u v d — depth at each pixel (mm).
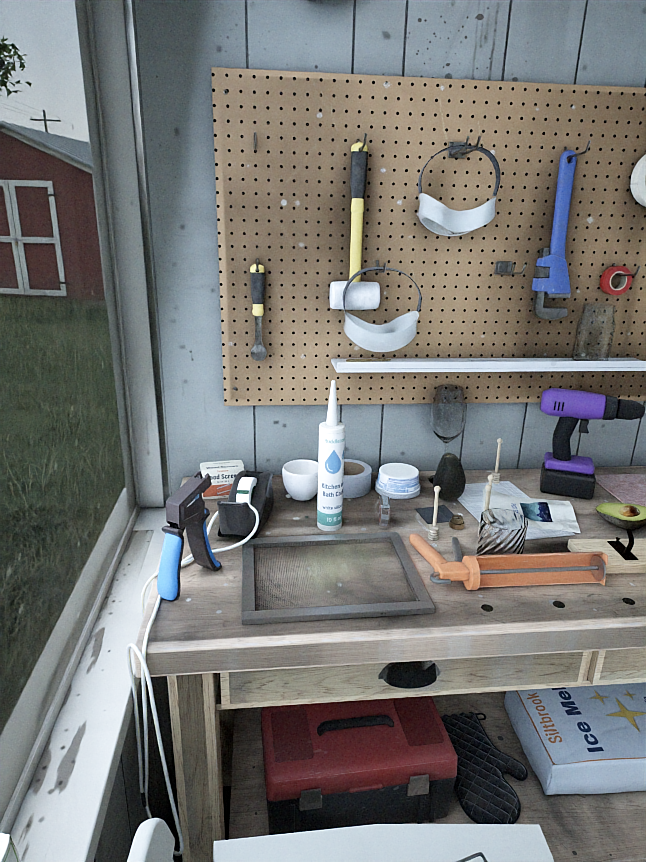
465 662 966
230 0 1076
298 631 868
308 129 1141
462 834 828
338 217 1201
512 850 812
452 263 1258
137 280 1244
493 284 1284
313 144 1151
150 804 1095
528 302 1306
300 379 1311
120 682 891
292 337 1277
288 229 1200
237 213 1179
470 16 1125
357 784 1180
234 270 1216
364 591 950
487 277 1277
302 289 1244
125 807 900
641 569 1031
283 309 1254
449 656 886
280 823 1187
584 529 1180
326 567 1013
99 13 1079
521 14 1133
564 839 1228
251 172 1156
